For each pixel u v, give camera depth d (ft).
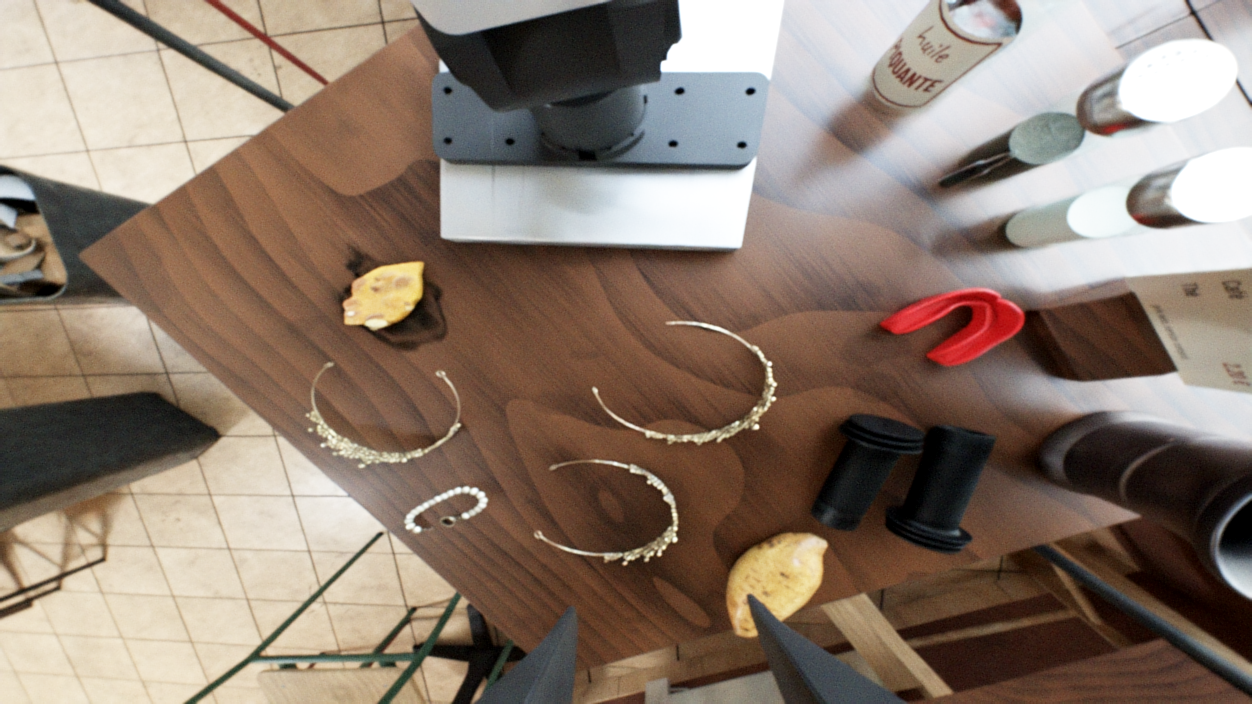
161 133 3.382
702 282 0.905
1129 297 0.742
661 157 0.768
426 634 4.441
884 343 0.898
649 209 0.823
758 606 0.503
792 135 0.817
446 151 0.804
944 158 0.801
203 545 4.446
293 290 1.007
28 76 3.376
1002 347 0.876
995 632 2.988
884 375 0.915
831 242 0.858
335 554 4.295
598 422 1.012
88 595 4.819
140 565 4.614
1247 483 0.580
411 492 1.118
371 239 0.956
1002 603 3.399
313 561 4.351
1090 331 0.794
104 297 2.223
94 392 4.092
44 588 4.865
